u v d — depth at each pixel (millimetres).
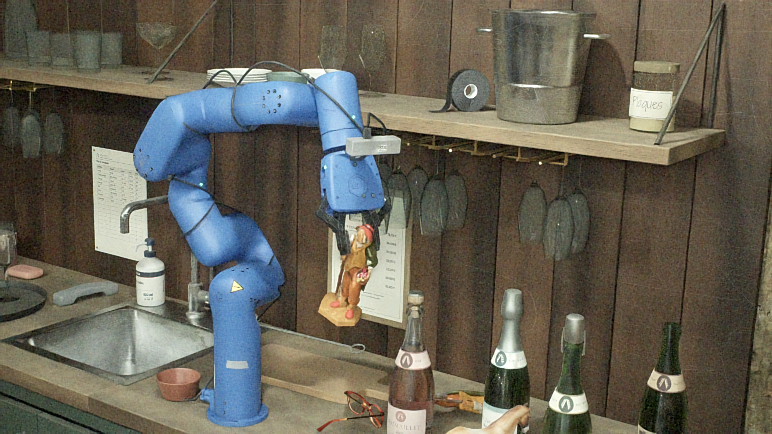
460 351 2400
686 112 2010
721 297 2030
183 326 2705
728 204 1992
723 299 2029
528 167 2222
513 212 2261
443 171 2346
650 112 1881
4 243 2780
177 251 2883
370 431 2106
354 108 1794
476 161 2291
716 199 2004
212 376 2236
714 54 1955
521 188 2240
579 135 1837
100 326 2748
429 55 2315
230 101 1925
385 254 2465
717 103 1972
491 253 2309
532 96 1936
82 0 2929
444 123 1968
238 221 2135
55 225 3164
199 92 1992
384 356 2528
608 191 2127
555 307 2241
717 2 1941
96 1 2897
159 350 2768
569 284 2213
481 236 2316
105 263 3063
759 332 2021
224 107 1934
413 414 1955
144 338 2796
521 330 2299
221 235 2081
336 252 2548
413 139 2118
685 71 1997
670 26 1999
